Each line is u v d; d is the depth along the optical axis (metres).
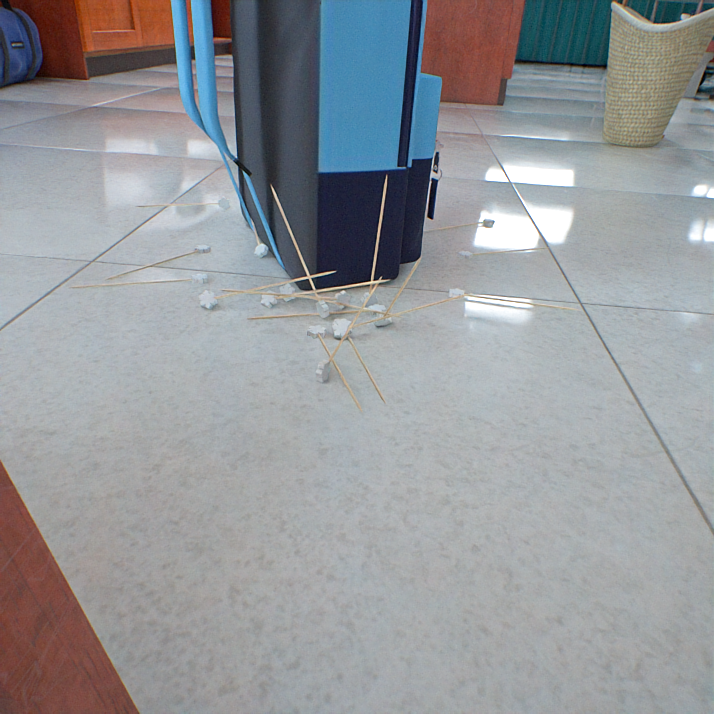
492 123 1.904
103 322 0.577
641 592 0.332
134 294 0.636
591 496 0.399
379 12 0.538
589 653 0.298
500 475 0.412
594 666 0.292
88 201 0.923
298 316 0.612
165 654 0.285
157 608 0.307
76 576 0.321
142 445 0.419
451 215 0.964
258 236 0.812
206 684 0.274
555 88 3.180
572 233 0.915
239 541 0.348
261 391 0.487
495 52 2.240
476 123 1.891
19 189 0.959
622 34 1.500
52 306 0.601
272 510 0.371
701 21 1.418
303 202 0.607
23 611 0.162
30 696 0.164
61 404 0.456
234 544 0.346
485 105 2.325
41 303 0.606
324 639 0.297
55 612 0.175
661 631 0.311
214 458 0.411
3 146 1.226
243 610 0.308
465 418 0.470
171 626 0.298
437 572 0.337
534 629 0.308
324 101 0.558
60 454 0.406
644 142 1.643
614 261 0.813
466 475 0.410
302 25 0.531
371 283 0.576
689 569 0.348
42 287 0.639
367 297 0.567
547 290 0.709
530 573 0.339
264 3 0.558
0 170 1.057
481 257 0.798
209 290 0.656
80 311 0.595
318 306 0.605
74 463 0.399
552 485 0.406
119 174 1.079
